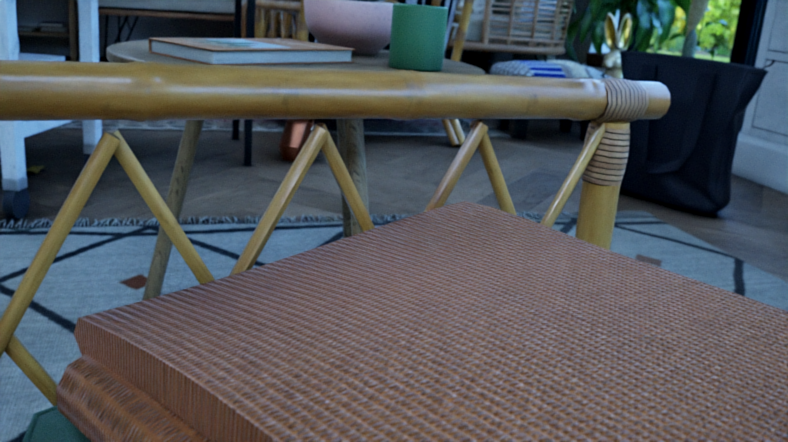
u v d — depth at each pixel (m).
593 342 0.310
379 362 0.277
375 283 0.360
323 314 0.323
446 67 0.985
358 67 0.894
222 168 2.123
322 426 0.235
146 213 1.671
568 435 0.239
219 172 2.076
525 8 3.335
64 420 0.391
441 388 0.261
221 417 0.251
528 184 2.227
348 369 0.271
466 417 0.244
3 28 1.435
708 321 0.350
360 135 0.901
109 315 0.337
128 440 0.279
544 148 2.808
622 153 0.626
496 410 0.250
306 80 0.467
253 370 0.270
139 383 0.298
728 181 1.996
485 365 0.280
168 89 0.422
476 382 0.267
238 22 2.397
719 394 0.280
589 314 0.339
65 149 2.200
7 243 1.408
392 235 0.439
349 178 0.515
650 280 0.399
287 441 0.227
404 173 2.237
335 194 1.949
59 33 4.159
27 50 4.511
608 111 0.607
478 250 0.418
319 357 0.280
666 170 2.042
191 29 4.775
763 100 2.528
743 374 0.300
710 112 1.964
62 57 1.771
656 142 2.086
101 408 0.300
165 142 2.395
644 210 2.042
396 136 2.802
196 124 0.988
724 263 1.634
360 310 0.326
